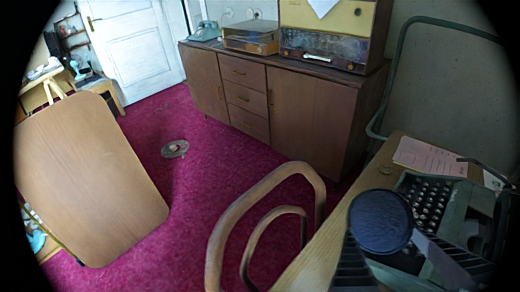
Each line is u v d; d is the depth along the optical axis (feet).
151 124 7.629
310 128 4.230
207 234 4.348
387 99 3.507
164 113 8.160
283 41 4.026
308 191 5.025
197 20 9.827
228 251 4.062
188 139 6.812
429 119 4.086
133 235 4.142
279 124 4.787
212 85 5.792
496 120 3.242
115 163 3.606
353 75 3.400
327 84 3.479
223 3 6.060
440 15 3.093
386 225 0.794
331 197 4.863
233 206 1.311
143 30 8.129
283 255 3.952
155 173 5.746
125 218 3.952
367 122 4.317
